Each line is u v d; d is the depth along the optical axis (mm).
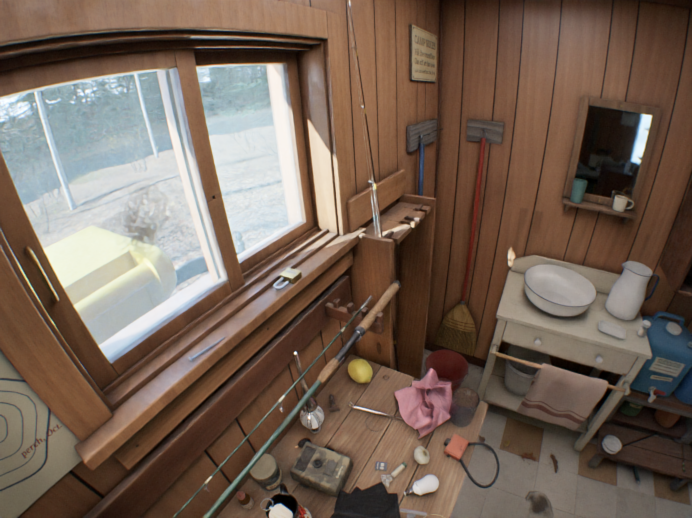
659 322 1252
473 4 1128
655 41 857
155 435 476
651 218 1173
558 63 1092
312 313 852
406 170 1258
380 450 845
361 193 939
